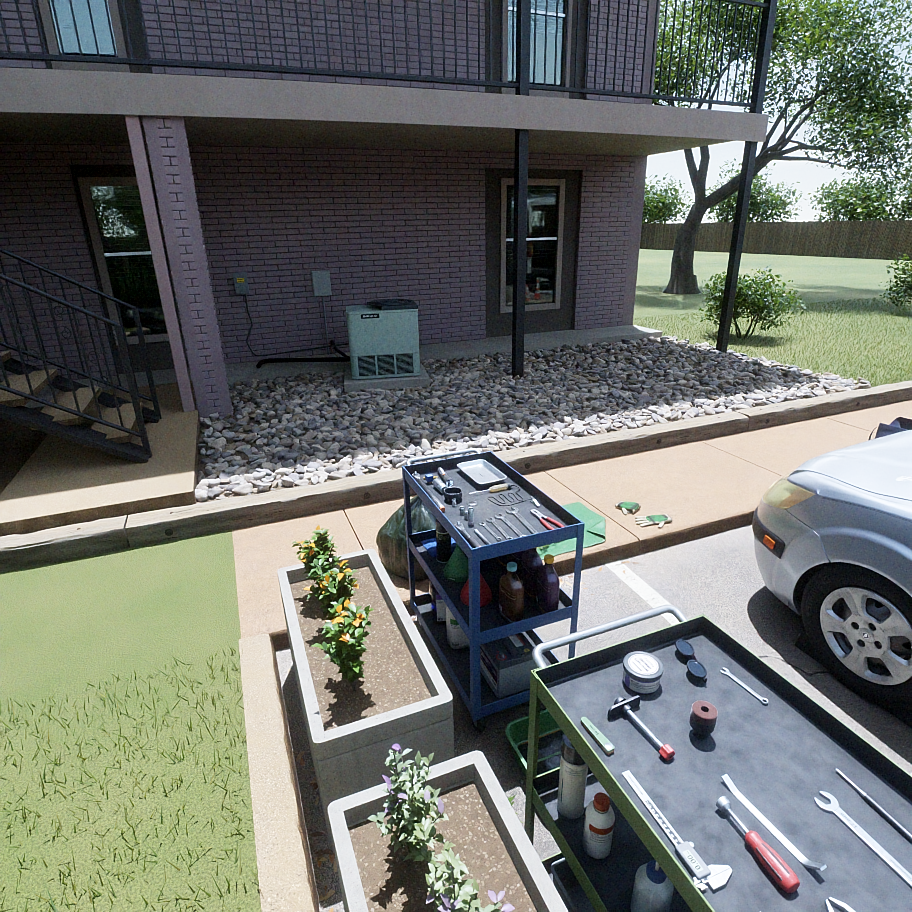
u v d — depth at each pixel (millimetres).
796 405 5221
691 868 908
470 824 1397
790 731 1166
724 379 6087
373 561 2424
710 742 1148
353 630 1714
